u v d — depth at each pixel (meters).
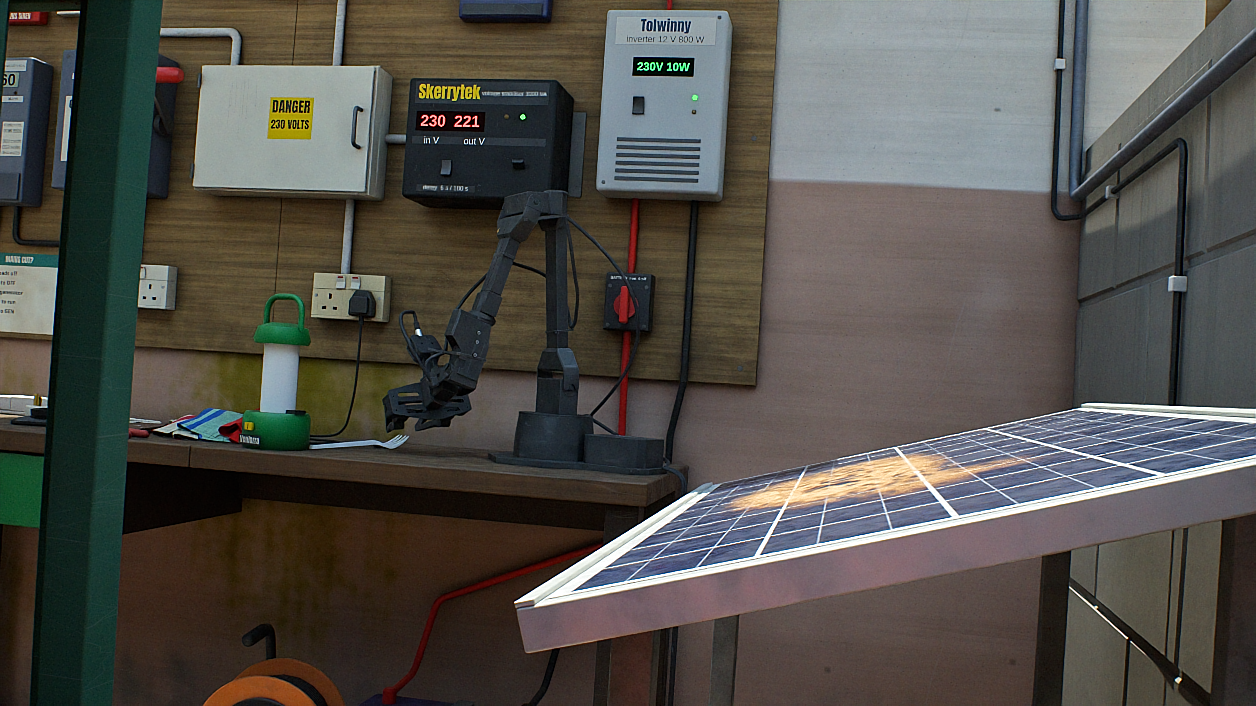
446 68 2.264
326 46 2.312
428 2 2.276
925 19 2.117
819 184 2.141
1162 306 1.469
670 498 2.090
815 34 2.152
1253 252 1.138
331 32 2.311
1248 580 0.737
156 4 0.666
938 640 2.074
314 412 2.304
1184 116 1.417
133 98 0.651
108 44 0.646
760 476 1.586
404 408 1.917
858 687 2.096
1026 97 2.080
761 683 2.128
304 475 1.801
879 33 2.131
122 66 0.644
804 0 2.158
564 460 1.908
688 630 2.155
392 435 2.272
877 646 2.093
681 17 2.092
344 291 2.249
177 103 2.367
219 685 2.321
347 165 2.201
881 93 2.126
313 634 2.288
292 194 2.259
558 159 2.124
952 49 2.106
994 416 2.071
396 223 2.272
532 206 1.887
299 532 2.301
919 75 2.115
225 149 2.249
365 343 2.274
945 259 2.096
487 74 2.249
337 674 2.276
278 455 1.810
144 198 0.668
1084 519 0.653
